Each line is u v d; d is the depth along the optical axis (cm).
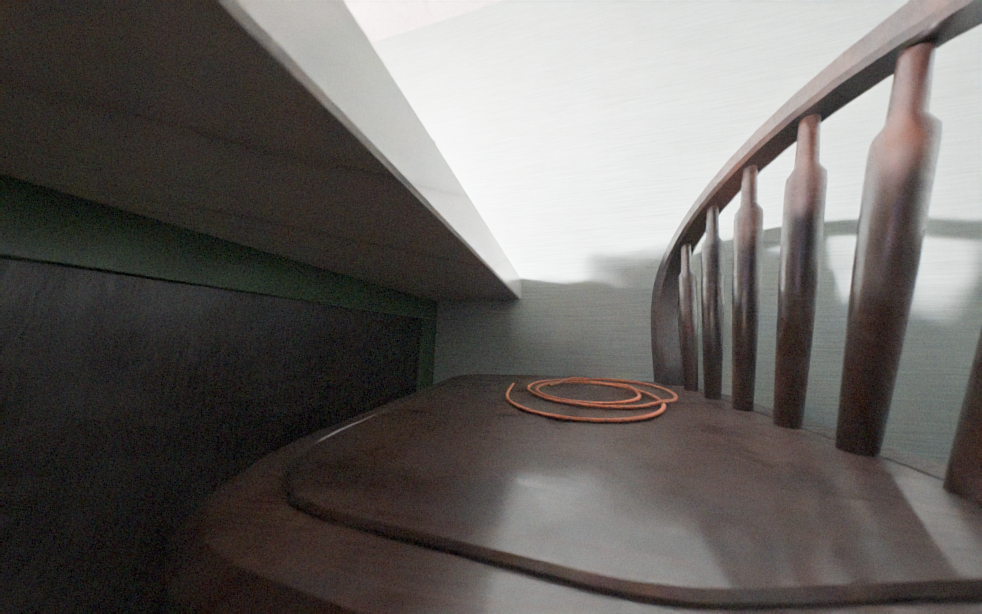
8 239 13.0
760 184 48.2
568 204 56.7
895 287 14.1
